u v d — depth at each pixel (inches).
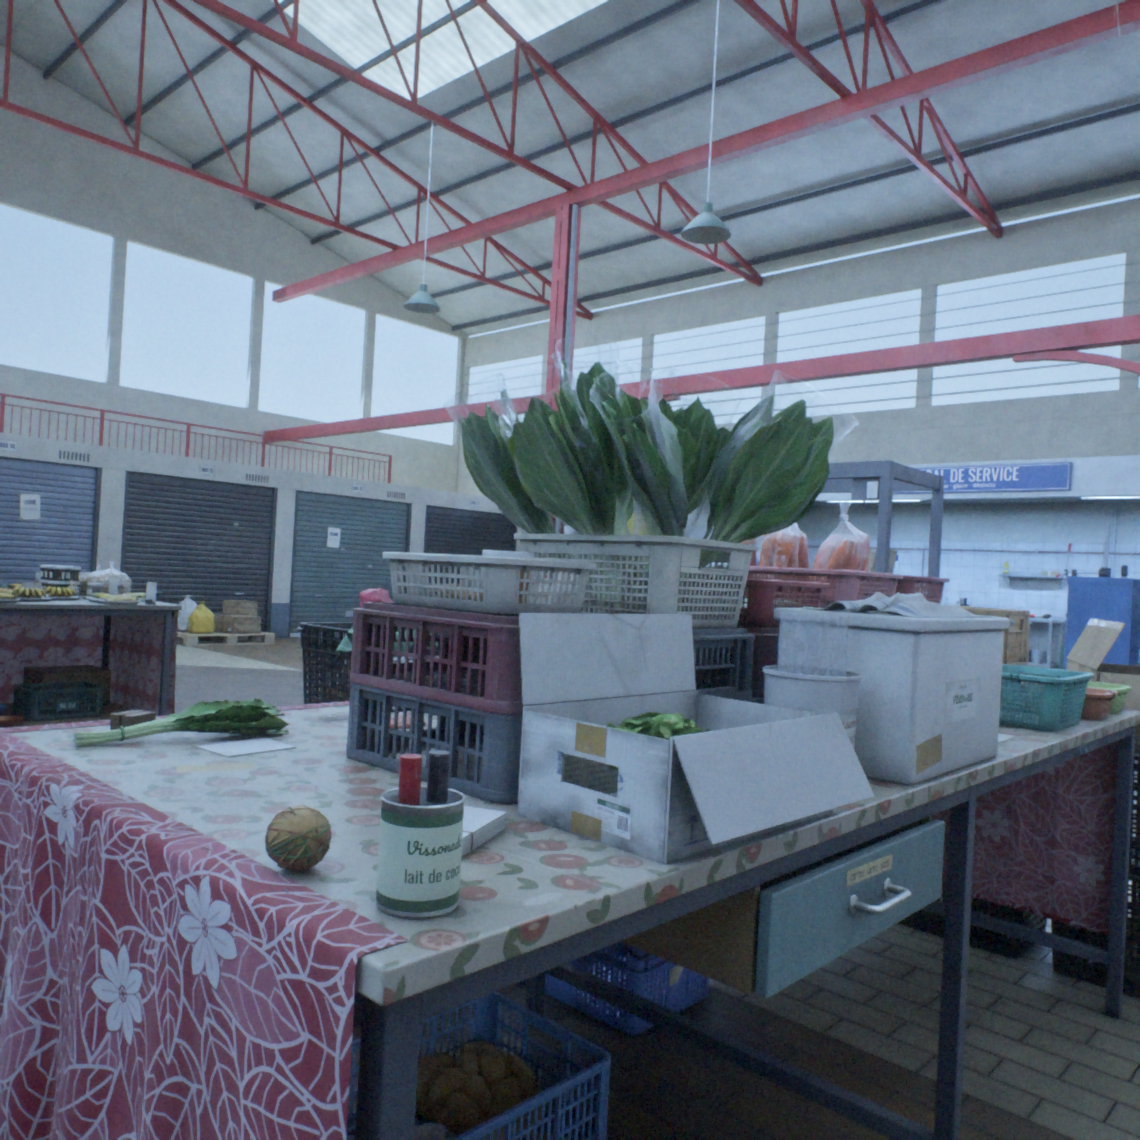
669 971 93.97
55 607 190.36
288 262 839.88
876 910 48.33
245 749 55.62
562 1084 69.32
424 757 56.48
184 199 768.39
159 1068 35.79
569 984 89.10
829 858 62.86
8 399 678.39
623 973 91.28
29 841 46.88
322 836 34.49
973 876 113.59
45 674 213.01
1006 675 83.08
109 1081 39.40
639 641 51.23
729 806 38.25
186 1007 34.65
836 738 46.64
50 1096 45.52
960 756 61.68
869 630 57.76
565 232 574.21
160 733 59.54
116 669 234.04
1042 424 593.04
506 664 46.44
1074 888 105.88
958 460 628.65
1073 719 85.91
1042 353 383.85
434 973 28.17
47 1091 45.56
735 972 44.09
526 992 93.00
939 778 58.57
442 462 979.30
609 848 39.77
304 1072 29.07
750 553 63.67
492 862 37.03
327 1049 28.18
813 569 77.70
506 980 31.60
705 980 99.67
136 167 739.30
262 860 35.78
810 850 47.36
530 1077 76.49
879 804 51.38
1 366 674.36
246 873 34.06
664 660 52.64
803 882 45.23
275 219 829.07
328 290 871.23
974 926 118.39
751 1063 75.07
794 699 52.63
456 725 48.91
